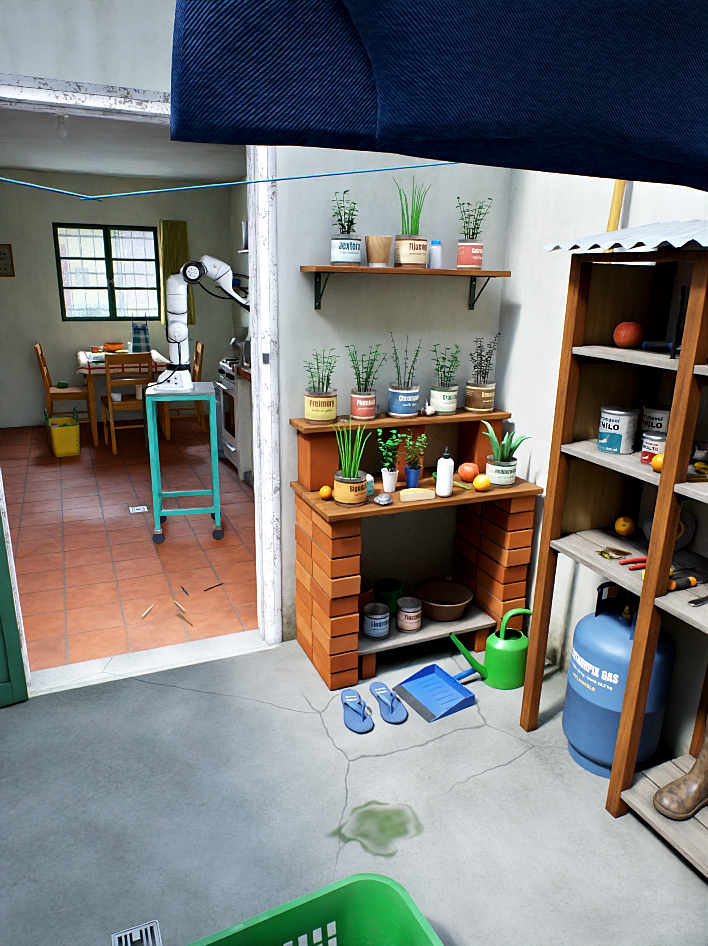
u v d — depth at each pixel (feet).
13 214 20.530
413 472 8.523
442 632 9.012
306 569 8.797
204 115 1.198
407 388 8.627
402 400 8.672
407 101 1.160
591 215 7.685
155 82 6.978
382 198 8.321
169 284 12.038
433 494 8.276
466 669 8.983
